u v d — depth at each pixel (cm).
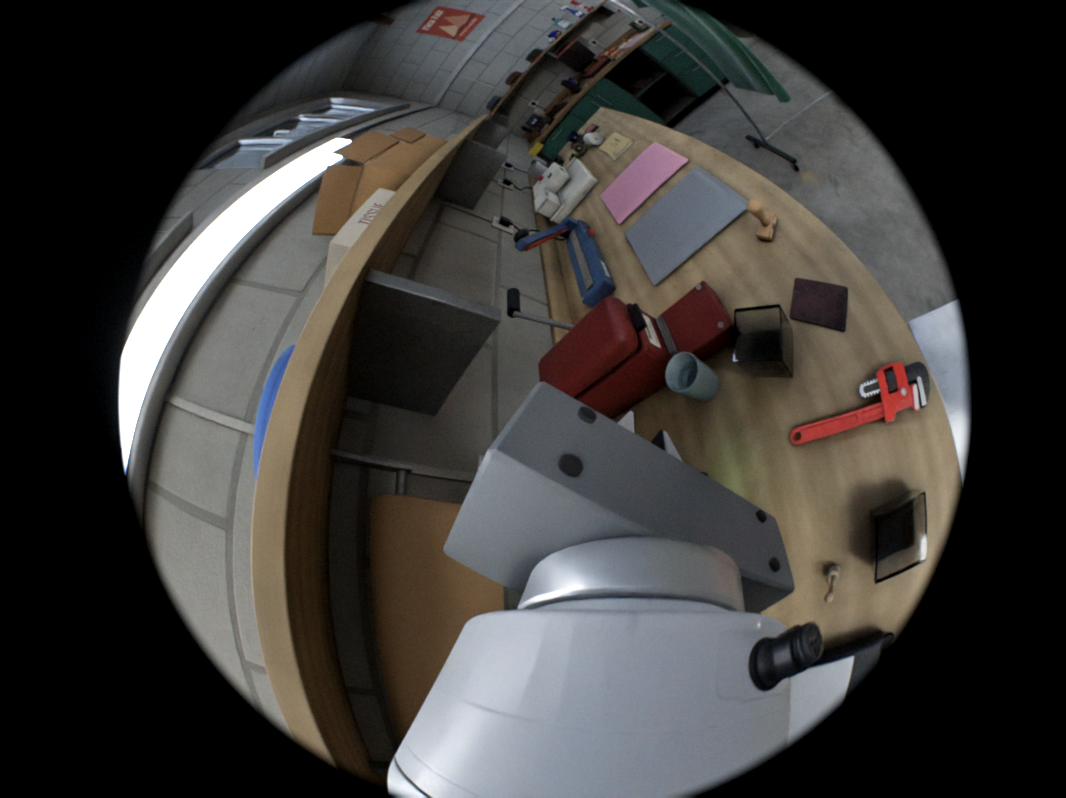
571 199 96.4
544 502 6.7
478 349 36.9
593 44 118.7
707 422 44.7
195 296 21.7
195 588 10.4
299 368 15.3
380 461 33.6
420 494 42.9
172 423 17.3
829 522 22.9
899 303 46.9
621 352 43.9
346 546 32.1
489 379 61.4
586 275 74.6
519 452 6.8
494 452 6.5
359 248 22.4
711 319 42.4
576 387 51.2
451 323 32.4
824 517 23.8
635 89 154.0
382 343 33.5
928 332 15.8
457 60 128.0
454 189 82.4
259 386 32.5
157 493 10.9
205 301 24.8
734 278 43.2
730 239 44.0
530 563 8.0
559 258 100.7
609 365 46.5
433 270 66.7
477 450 52.5
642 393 54.9
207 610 10.2
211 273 24.8
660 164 60.8
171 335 16.9
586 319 49.4
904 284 42.2
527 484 6.6
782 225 33.7
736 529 7.9
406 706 16.5
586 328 48.9
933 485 8.8
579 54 122.8
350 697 18.1
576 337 50.7
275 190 39.1
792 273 33.0
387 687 18.3
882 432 18.6
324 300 18.3
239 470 25.5
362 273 22.6
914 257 32.4
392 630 21.9
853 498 20.7
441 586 27.0
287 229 44.5
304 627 10.5
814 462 27.5
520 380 66.1
